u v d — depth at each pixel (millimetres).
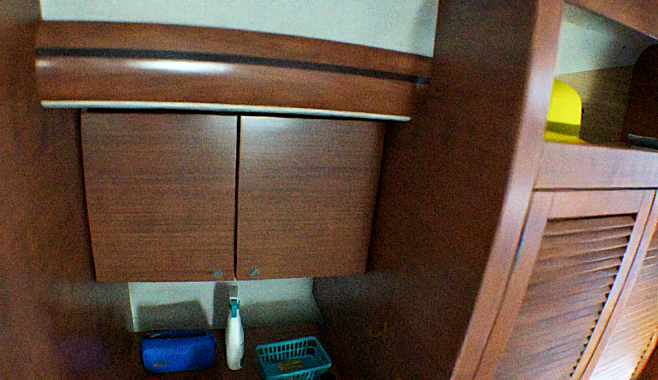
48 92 512
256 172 829
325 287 1330
